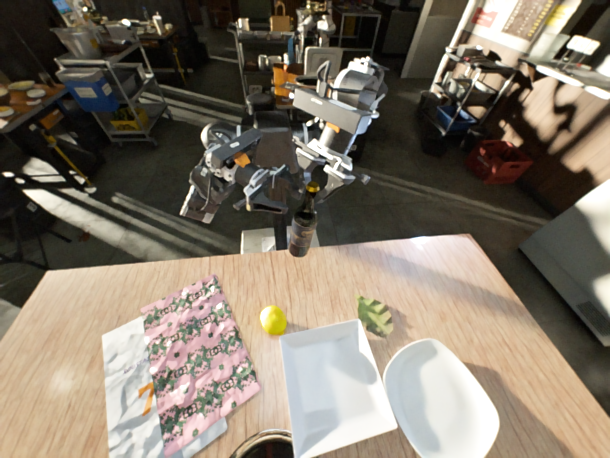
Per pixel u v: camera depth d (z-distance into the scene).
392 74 4.801
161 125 2.996
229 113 3.306
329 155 0.377
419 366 0.654
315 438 0.540
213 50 5.377
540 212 2.226
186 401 0.585
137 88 2.461
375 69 0.357
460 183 2.470
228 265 0.847
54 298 0.741
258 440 0.541
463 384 0.631
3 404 0.568
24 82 1.917
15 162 2.369
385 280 0.835
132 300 0.748
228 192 0.571
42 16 2.233
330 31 2.694
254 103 2.558
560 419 0.597
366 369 0.641
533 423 0.589
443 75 3.498
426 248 0.938
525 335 0.731
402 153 2.811
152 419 0.561
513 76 2.440
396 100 3.895
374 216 2.092
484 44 2.795
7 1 2.128
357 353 0.669
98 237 1.809
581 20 4.333
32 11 2.195
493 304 0.794
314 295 0.786
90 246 1.753
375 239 1.919
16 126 1.566
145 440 0.536
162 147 2.666
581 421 0.596
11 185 1.597
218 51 5.341
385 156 2.751
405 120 3.410
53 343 0.658
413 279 0.843
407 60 4.448
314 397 0.594
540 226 2.103
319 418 0.568
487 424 0.572
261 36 2.661
